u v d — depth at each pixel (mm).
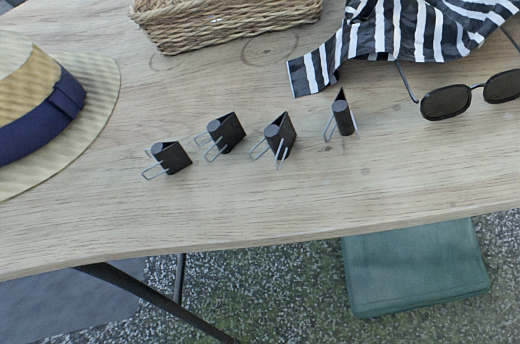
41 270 313
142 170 389
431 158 439
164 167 379
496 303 1045
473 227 1138
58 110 407
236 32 537
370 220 386
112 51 523
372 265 1027
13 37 412
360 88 499
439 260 1060
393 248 1069
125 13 595
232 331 897
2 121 362
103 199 357
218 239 351
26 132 378
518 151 452
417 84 509
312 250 1095
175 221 355
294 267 1053
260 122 453
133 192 368
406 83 457
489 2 566
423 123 469
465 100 470
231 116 409
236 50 535
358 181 413
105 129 421
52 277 917
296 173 412
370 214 390
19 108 372
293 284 1019
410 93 447
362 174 419
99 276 507
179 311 667
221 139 404
